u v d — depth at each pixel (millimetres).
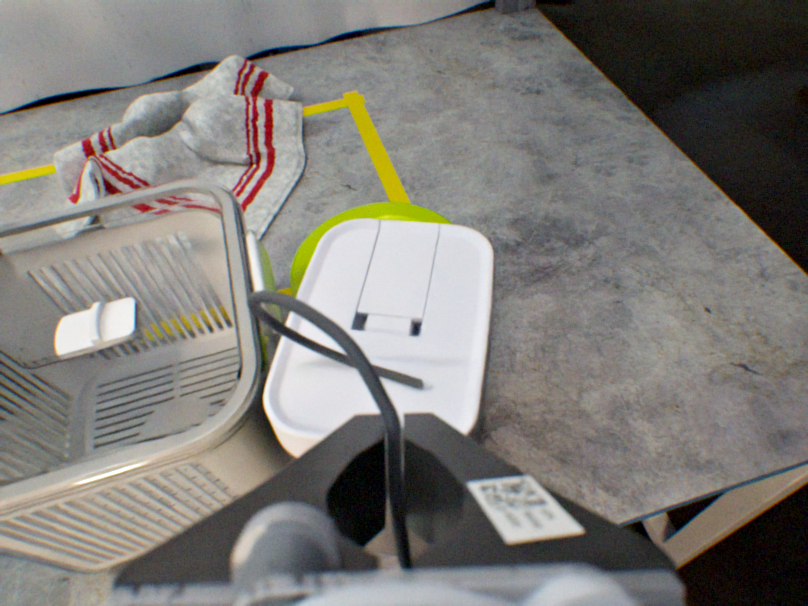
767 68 1999
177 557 90
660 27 2238
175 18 792
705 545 749
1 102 797
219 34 813
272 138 689
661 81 2002
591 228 569
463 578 65
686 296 507
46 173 705
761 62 2026
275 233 602
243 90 714
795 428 422
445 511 126
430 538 136
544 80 746
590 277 529
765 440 418
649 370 463
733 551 1034
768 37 2127
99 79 817
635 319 496
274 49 1443
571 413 445
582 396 453
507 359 480
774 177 1647
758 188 1623
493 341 493
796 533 1045
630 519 393
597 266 537
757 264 523
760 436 421
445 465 124
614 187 605
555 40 809
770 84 1937
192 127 675
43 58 783
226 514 104
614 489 405
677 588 81
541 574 66
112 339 324
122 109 786
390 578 66
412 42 839
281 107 687
